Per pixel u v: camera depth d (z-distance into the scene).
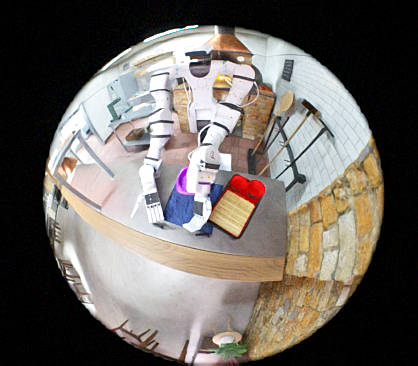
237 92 0.424
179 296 1.073
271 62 0.975
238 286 1.145
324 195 0.310
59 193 1.058
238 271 0.458
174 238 0.525
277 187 0.639
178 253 0.495
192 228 0.450
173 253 0.494
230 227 0.532
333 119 0.343
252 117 1.731
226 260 0.483
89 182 0.685
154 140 0.550
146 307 0.919
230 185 0.614
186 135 2.260
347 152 0.300
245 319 0.890
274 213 0.573
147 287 1.086
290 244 0.495
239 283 1.162
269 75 1.332
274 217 0.564
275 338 0.273
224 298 1.074
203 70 0.342
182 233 0.536
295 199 0.938
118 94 1.713
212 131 0.483
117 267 1.151
